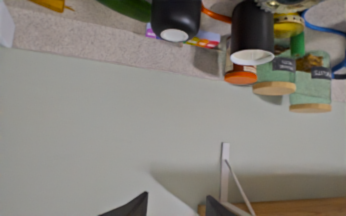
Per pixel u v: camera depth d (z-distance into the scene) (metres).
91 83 0.549
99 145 0.540
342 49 0.597
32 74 0.506
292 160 0.744
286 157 0.736
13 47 0.491
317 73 0.597
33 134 0.494
